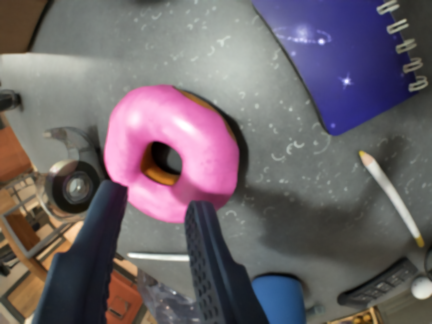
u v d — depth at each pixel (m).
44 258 2.281
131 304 2.368
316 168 0.103
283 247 0.142
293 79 0.084
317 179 0.106
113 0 0.077
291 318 0.107
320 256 0.138
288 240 0.136
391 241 0.112
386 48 0.051
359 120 0.074
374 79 0.062
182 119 0.070
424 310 0.452
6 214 0.490
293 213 0.122
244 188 0.122
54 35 0.096
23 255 0.364
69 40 0.097
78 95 0.121
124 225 0.191
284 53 0.078
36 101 0.142
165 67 0.096
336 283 0.157
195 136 0.071
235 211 0.134
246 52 0.083
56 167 0.101
